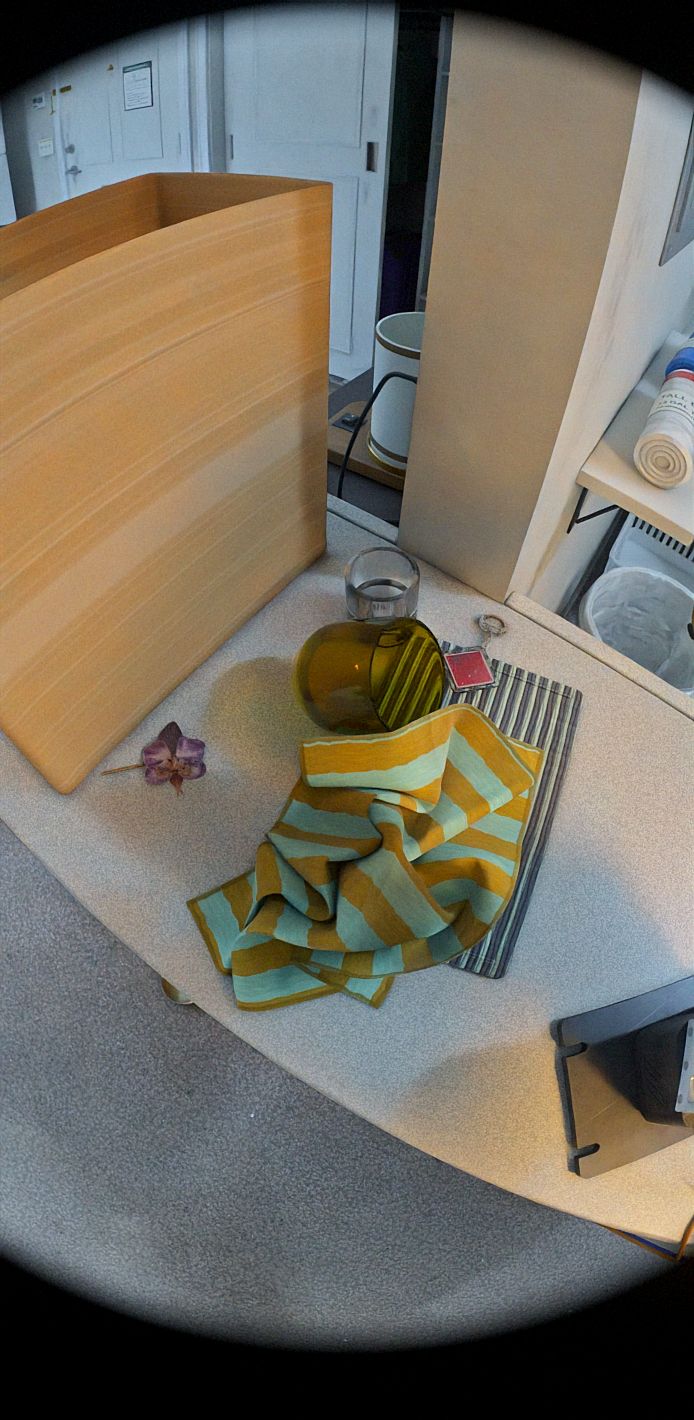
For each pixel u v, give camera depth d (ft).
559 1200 0.877
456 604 1.712
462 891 1.267
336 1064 1.079
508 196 0.853
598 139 0.652
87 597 1.087
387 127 4.314
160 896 1.258
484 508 1.520
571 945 1.219
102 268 0.678
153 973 3.797
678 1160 0.894
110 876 1.274
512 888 1.180
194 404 1.023
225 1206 2.858
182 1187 2.914
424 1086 1.053
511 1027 1.122
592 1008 1.137
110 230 1.128
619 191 0.719
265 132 4.940
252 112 4.726
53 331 0.688
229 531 1.352
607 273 0.906
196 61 4.104
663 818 1.382
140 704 1.438
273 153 5.172
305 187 0.925
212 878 1.289
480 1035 1.115
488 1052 1.093
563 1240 2.643
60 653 1.103
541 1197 0.886
